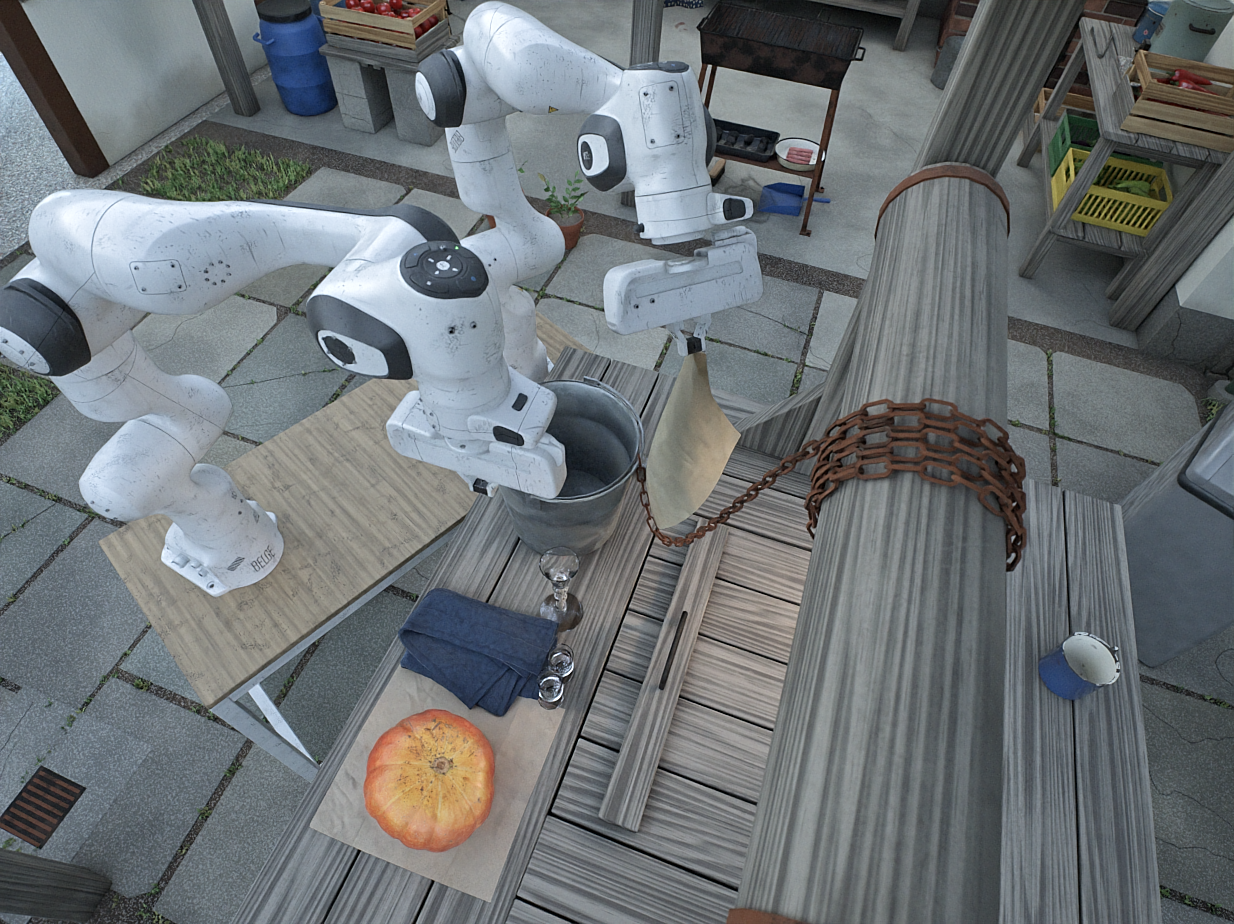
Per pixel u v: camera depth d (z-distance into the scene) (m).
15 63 2.865
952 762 0.397
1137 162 2.959
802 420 1.289
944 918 0.350
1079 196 2.751
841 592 0.487
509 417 0.655
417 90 1.031
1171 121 2.434
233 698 1.169
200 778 1.712
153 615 1.216
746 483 1.348
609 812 0.971
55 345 0.696
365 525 1.345
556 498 1.035
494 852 0.950
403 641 1.094
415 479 1.415
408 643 1.096
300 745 1.644
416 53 3.214
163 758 1.736
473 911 0.908
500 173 1.191
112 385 0.866
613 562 1.232
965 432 0.550
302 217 0.674
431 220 0.651
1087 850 0.977
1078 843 0.987
